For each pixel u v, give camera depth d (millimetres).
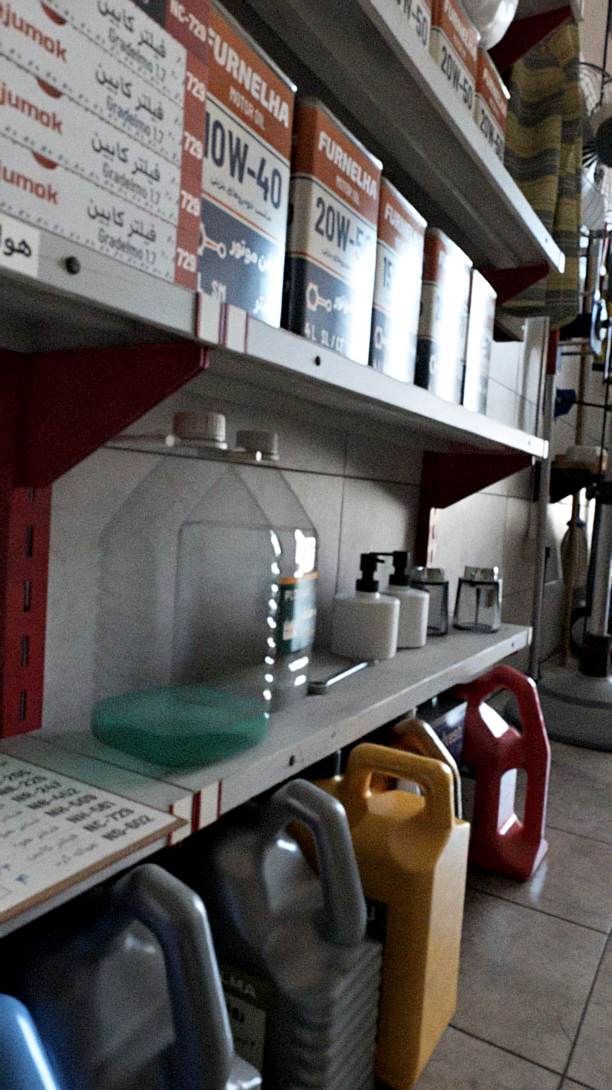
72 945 476
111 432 586
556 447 2533
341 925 594
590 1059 728
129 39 444
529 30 1391
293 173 727
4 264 379
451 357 1137
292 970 586
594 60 2514
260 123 657
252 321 568
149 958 507
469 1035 750
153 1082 446
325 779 761
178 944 443
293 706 804
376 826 693
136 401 571
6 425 631
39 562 663
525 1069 709
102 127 432
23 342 626
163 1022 482
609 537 1842
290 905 628
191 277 510
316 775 755
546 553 2247
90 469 740
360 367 730
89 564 750
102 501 758
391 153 1007
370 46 797
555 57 1542
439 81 836
